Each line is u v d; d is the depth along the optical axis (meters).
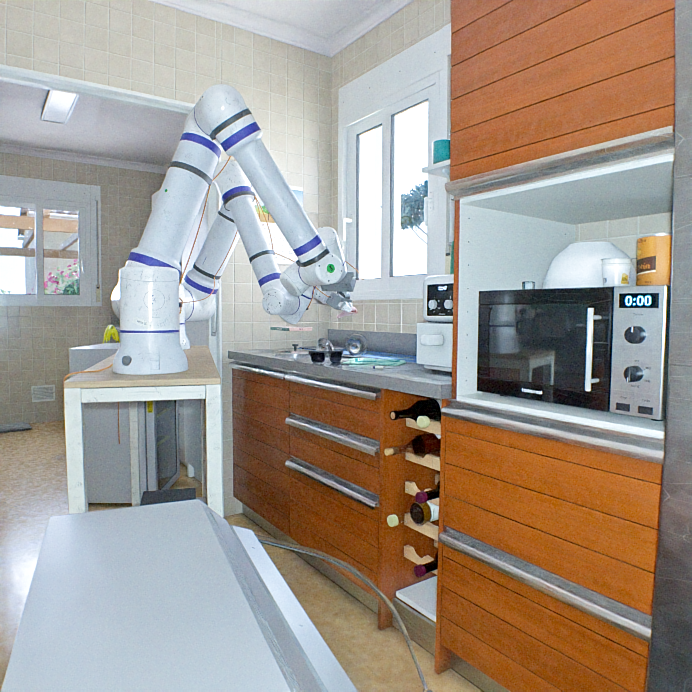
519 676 1.279
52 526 0.723
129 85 2.338
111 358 1.832
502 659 1.322
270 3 2.506
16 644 0.459
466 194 1.401
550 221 1.666
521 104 1.230
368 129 2.751
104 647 0.460
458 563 1.445
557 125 1.155
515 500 1.282
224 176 2.117
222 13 2.538
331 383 1.916
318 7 2.542
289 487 2.227
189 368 1.532
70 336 5.053
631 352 1.097
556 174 1.180
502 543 1.317
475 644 1.397
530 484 1.245
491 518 1.344
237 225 2.132
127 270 1.383
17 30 2.073
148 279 1.381
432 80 2.288
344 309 2.140
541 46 1.178
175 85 2.456
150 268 1.383
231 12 2.549
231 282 2.676
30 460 3.666
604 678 1.096
